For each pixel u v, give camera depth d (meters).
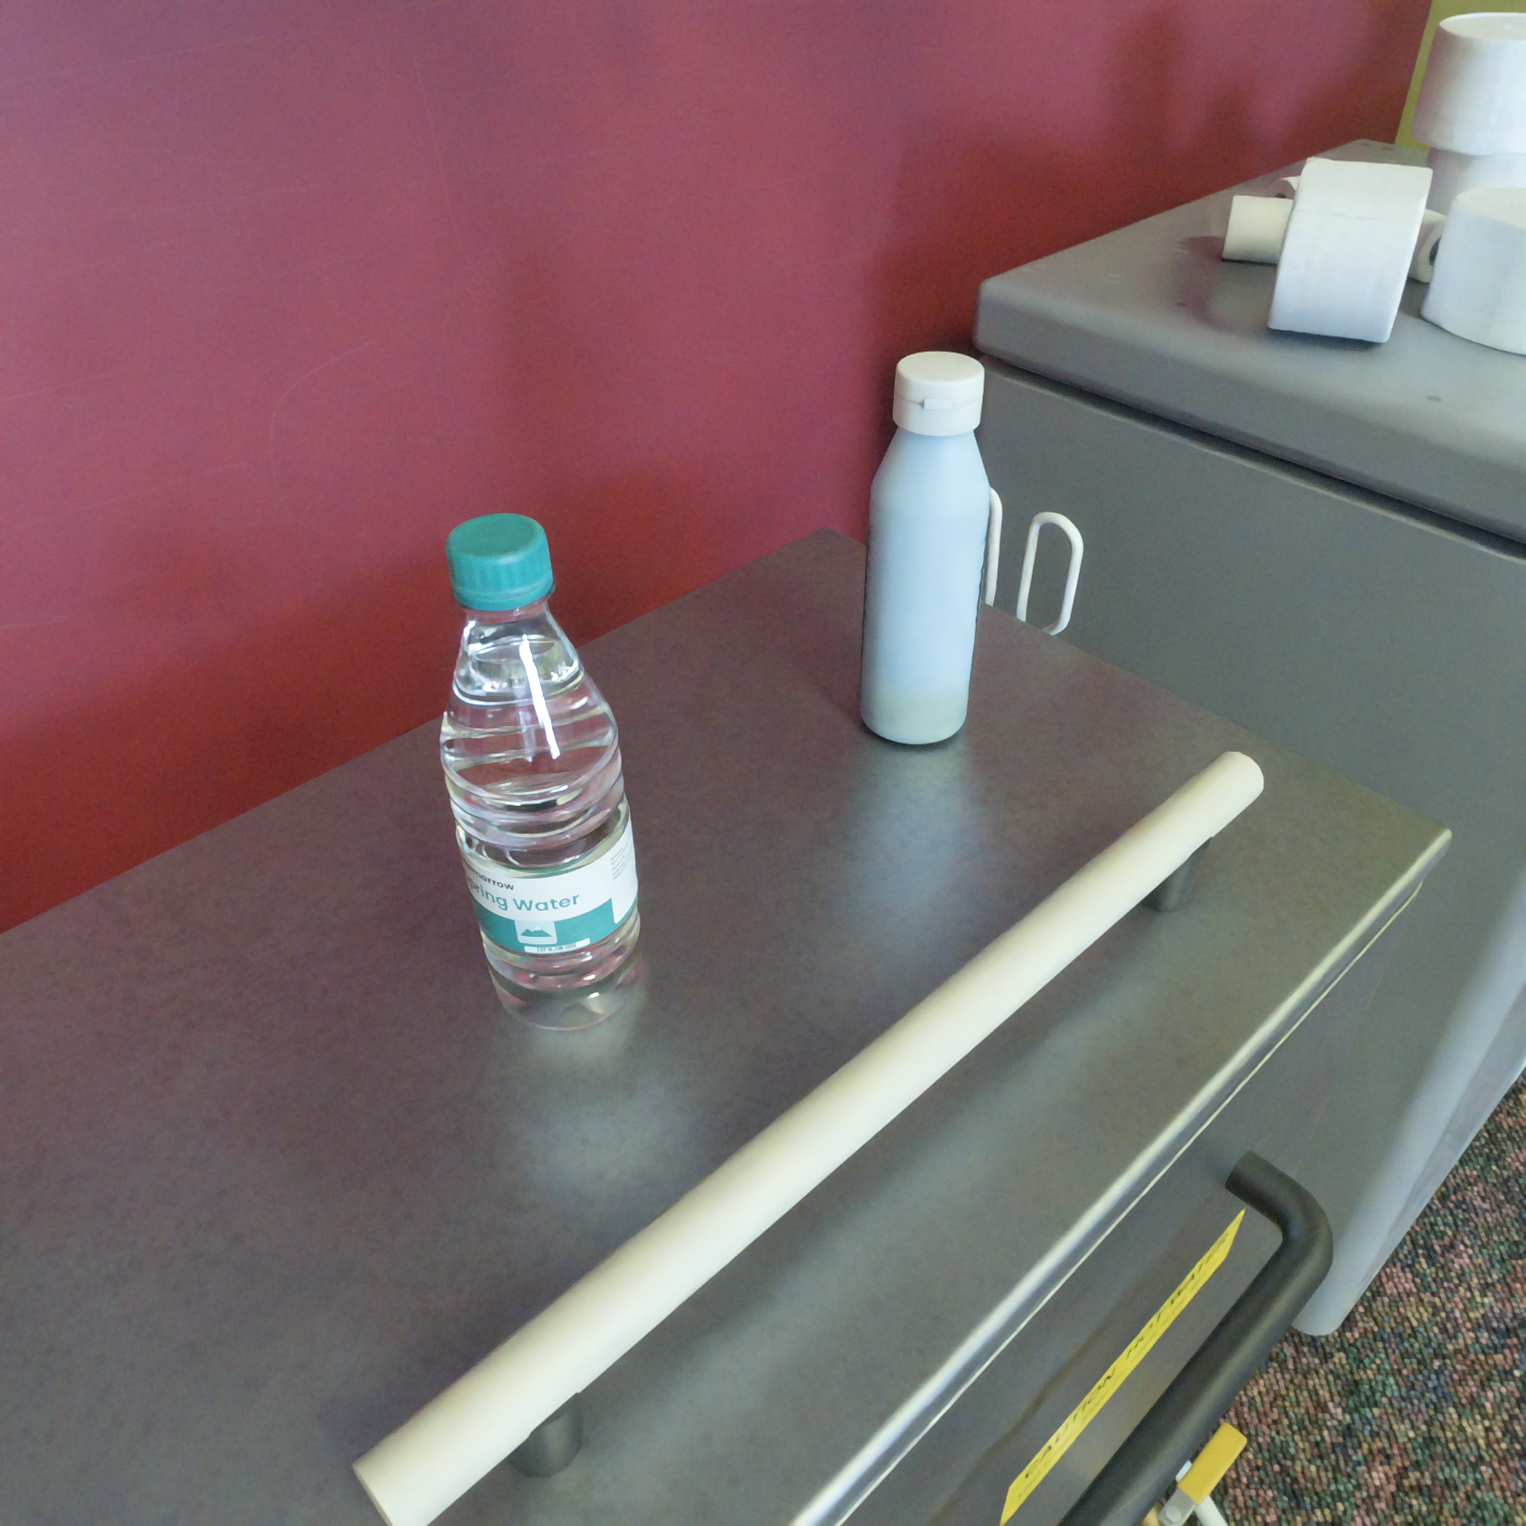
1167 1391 0.521
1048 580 1.015
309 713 0.845
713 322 0.936
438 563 0.863
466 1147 0.479
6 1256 0.445
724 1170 0.412
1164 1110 0.488
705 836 0.611
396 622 0.861
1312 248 0.781
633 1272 0.384
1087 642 1.014
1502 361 0.812
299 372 0.734
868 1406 0.403
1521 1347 1.227
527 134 0.765
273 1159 0.475
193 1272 0.441
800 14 0.865
